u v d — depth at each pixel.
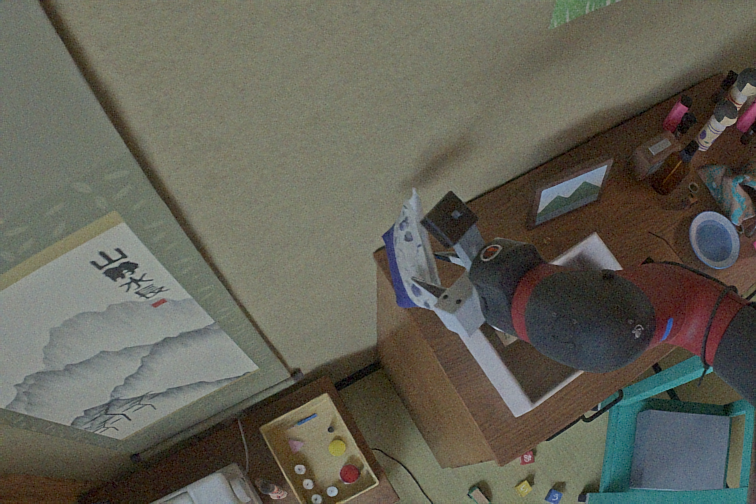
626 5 0.767
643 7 0.797
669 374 1.409
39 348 0.716
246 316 1.048
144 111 0.492
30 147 0.429
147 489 1.544
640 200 1.137
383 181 0.872
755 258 1.100
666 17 0.865
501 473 1.904
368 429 1.951
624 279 0.551
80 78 0.402
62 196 0.503
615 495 1.571
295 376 1.543
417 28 0.596
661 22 0.873
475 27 0.646
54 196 0.496
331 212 0.871
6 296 0.576
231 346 1.118
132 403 1.107
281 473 1.575
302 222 0.849
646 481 1.588
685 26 0.935
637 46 0.910
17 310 0.611
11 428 0.903
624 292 0.534
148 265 0.696
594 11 0.741
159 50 0.442
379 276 1.184
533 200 1.028
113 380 0.958
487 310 0.651
